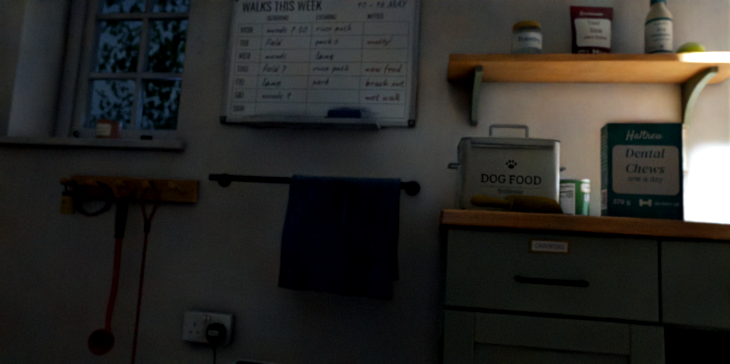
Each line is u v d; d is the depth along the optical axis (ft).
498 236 2.862
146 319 4.709
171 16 5.889
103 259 4.861
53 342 4.833
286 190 4.650
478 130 4.435
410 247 4.399
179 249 4.746
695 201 4.074
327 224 4.234
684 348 3.862
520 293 2.803
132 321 4.729
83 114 5.911
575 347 2.720
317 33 4.764
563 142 4.303
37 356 4.841
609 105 4.281
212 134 4.844
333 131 4.650
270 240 4.612
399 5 4.668
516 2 4.528
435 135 4.491
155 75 5.821
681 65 3.776
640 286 2.707
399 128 4.553
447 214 2.870
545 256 2.807
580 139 4.283
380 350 4.326
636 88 4.263
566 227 2.756
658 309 2.680
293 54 4.776
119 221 4.634
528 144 3.337
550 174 3.304
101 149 5.021
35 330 4.881
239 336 4.543
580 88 4.338
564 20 4.437
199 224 4.746
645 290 2.701
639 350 2.667
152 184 4.667
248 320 4.549
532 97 4.395
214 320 4.479
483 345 2.820
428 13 4.649
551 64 3.921
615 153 2.944
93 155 5.028
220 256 4.671
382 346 4.327
